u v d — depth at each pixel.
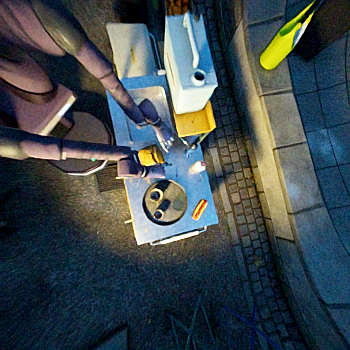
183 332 1.900
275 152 1.708
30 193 1.796
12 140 0.588
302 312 1.929
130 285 1.858
